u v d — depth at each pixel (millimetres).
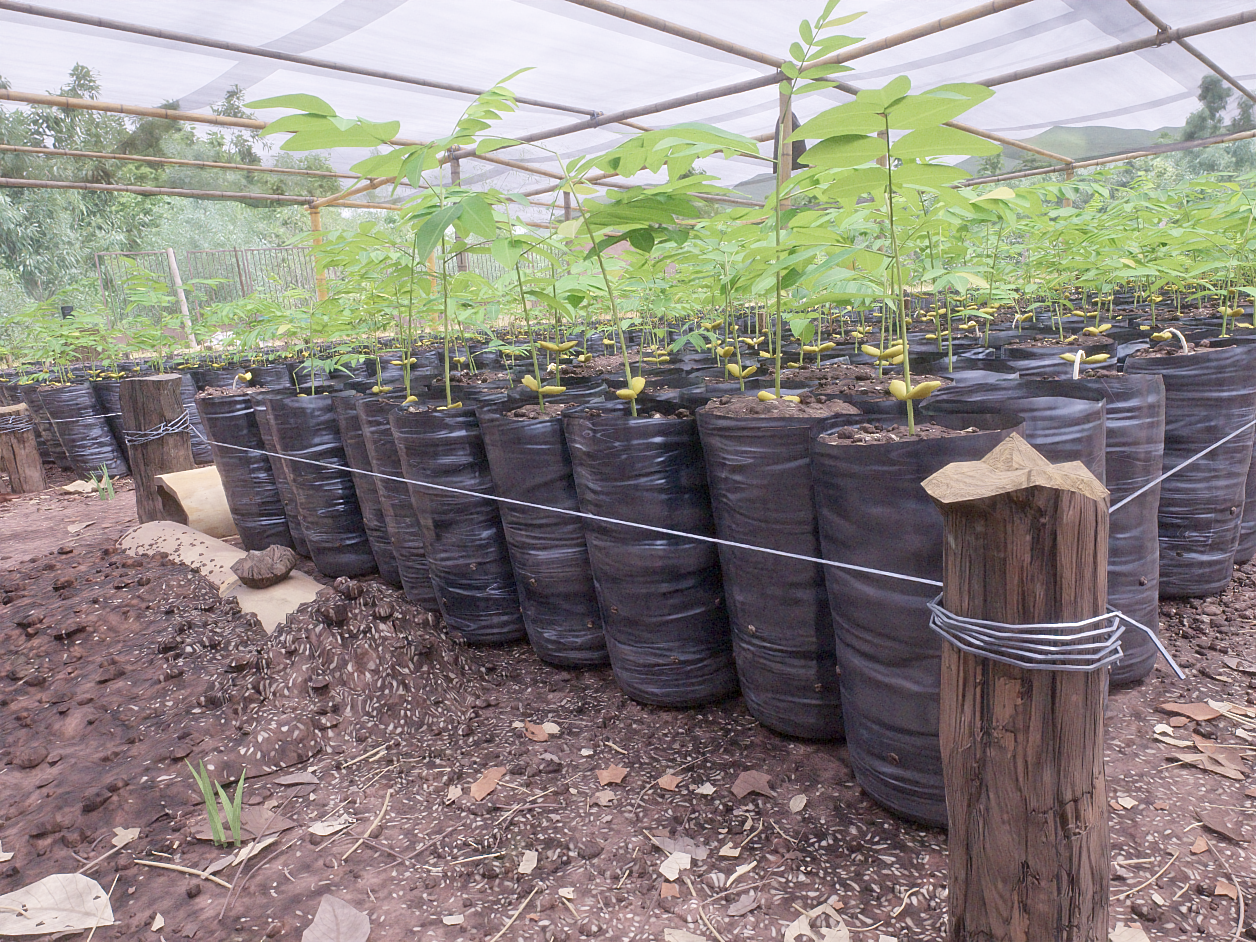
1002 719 250
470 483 588
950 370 568
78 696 552
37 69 5511
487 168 9465
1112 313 1106
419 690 529
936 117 283
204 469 1069
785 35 5780
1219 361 563
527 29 5342
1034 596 237
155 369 2359
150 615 651
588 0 4982
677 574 475
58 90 6028
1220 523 590
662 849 376
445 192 670
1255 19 5602
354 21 5034
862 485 333
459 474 585
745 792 417
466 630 623
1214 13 5802
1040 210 646
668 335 2592
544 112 7375
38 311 1786
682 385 662
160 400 1081
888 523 331
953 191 421
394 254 766
